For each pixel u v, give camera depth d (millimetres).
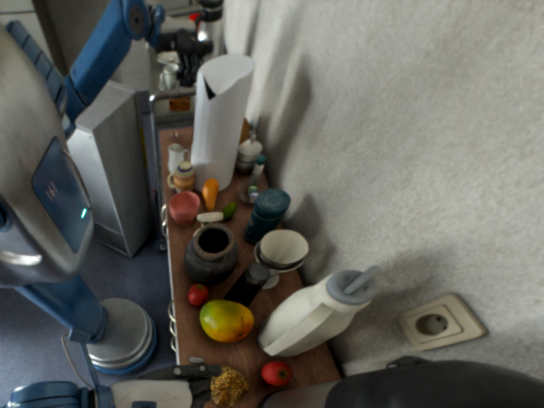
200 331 605
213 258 541
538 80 278
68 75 770
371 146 459
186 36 712
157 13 618
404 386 208
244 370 552
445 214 352
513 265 295
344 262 523
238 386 505
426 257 375
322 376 535
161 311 1654
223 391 497
